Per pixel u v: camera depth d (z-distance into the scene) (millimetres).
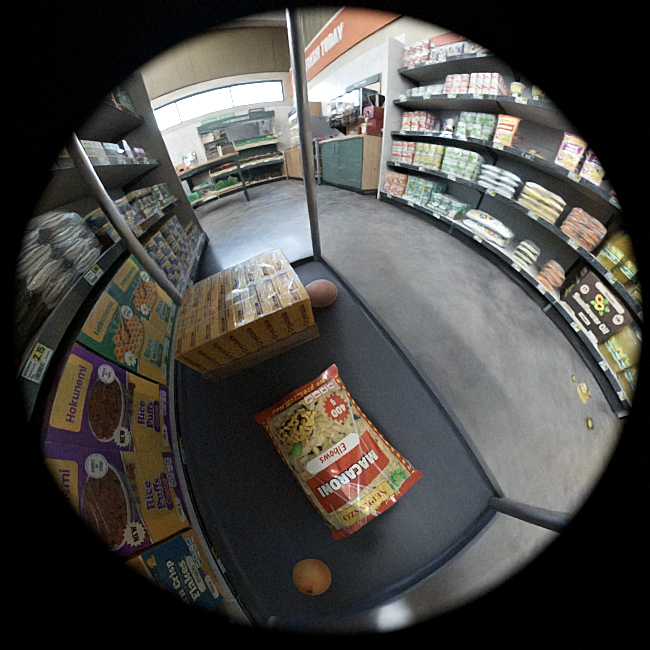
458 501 121
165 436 249
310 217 347
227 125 2061
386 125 925
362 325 320
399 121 900
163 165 552
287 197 1969
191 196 1737
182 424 195
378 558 88
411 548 90
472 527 85
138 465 139
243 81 1284
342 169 1800
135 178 475
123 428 153
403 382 248
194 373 270
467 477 140
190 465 156
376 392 243
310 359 284
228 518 124
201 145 2145
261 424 220
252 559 85
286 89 1797
